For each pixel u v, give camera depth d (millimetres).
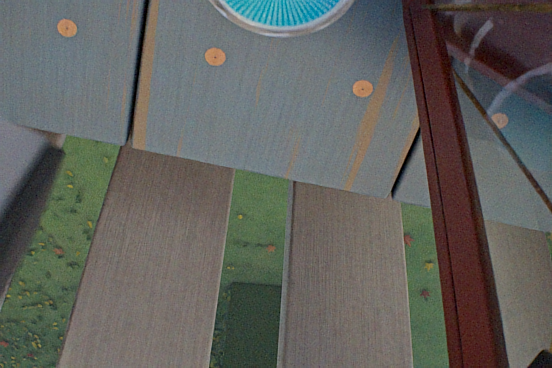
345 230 590
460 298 183
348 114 360
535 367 75
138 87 358
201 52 341
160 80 353
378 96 351
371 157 377
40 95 364
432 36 259
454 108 227
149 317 488
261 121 366
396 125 362
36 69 353
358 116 360
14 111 372
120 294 496
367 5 318
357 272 562
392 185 390
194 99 360
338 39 331
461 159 210
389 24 324
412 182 387
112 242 525
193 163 602
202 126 371
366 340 518
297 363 491
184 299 506
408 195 393
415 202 396
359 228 596
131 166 583
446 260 196
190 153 384
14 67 353
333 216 598
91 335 467
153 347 473
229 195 587
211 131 373
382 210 617
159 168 589
